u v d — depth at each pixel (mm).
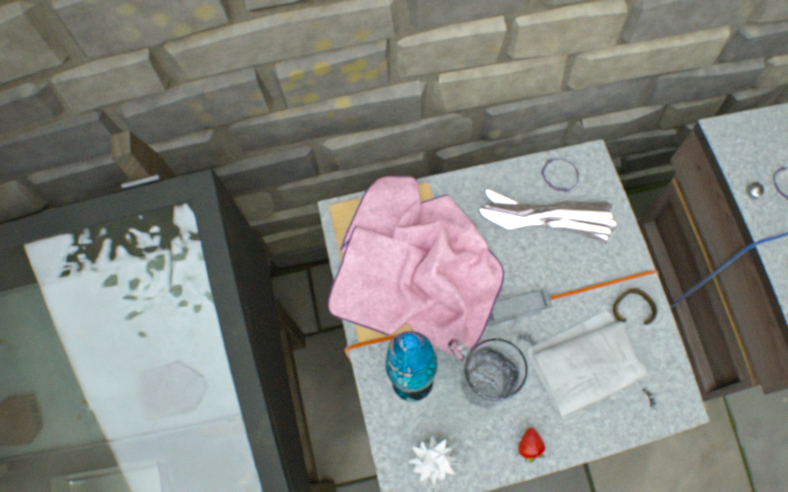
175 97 1000
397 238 920
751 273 980
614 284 929
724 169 1001
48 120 972
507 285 932
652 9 1073
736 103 1503
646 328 903
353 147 1289
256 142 1208
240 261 943
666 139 1631
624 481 1615
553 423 855
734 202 986
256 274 1054
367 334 903
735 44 1248
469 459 839
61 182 1119
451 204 972
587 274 936
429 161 1474
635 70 1260
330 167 1386
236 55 945
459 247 941
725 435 1650
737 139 1023
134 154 820
